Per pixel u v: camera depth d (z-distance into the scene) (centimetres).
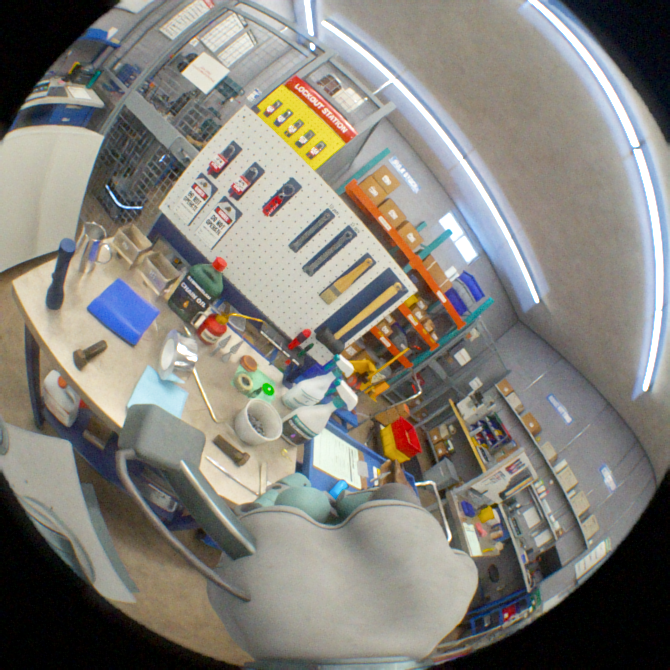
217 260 68.0
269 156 65.7
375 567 5.4
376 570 5.3
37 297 31.5
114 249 59.9
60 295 35.3
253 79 311.4
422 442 437.0
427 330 372.8
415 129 302.8
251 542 5.9
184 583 56.7
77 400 60.4
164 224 71.5
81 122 85.6
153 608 27.3
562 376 326.9
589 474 179.5
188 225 72.3
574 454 223.7
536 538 173.1
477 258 439.3
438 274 340.4
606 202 102.7
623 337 149.6
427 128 273.7
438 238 318.9
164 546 68.1
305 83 112.7
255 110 61.3
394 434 283.8
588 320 214.0
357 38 191.3
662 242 57.2
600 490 143.7
